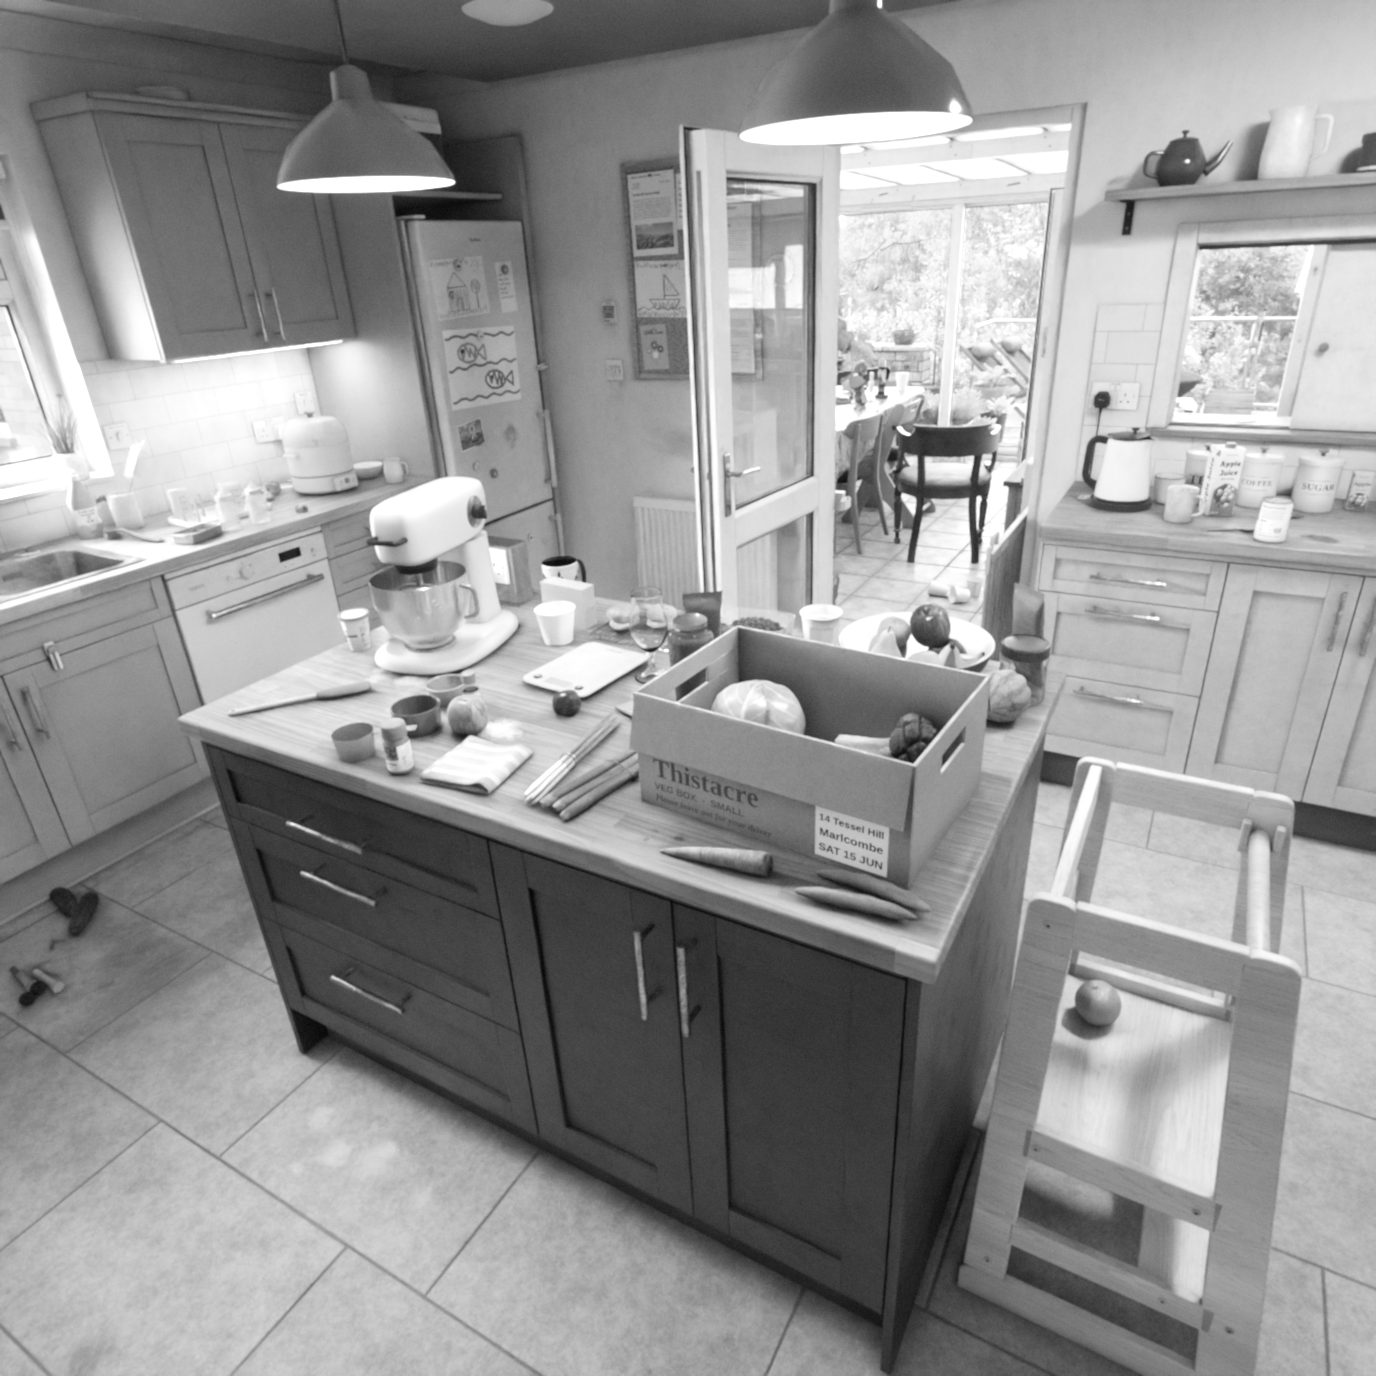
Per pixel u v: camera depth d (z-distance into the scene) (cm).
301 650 329.0
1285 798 139.9
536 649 199.4
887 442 576.3
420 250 331.3
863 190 729.0
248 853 188.1
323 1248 172.1
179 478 337.7
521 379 389.6
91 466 322.3
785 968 122.9
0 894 262.7
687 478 394.2
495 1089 177.3
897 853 117.8
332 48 299.1
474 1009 167.8
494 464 384.2
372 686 185.5
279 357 364.3
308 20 264.9
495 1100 177.4
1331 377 274.3
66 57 284.4
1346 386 273.4
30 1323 162.1
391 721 150.8
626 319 378.5
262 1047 217.8
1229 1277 130.4
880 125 128.0
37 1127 199.9
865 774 114.9
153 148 282.1
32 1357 157.1
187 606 289.4
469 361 361.4
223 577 297.3
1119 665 275.3
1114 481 276.1
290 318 332.5
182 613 287.8
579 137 357.3
